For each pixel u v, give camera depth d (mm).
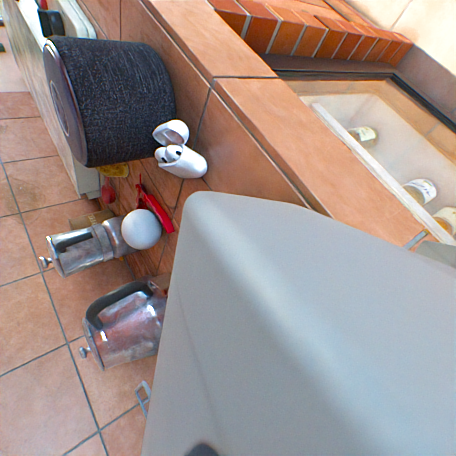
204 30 270
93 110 228
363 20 825
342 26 600
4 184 767
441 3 723
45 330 613
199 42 251
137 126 258
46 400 550
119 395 594
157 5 264
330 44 589
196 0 308
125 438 559
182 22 262
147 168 409
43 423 530
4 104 920
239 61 258
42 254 699
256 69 261
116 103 237
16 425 517
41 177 818
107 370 611
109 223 542
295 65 508
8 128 873
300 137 218
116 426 564
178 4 283
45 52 237
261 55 478
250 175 227
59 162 868
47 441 519
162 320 516
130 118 250
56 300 653
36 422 528
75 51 221
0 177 774
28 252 691
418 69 803
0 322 593
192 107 262
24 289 643
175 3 282
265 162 208
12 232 704
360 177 216
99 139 244
